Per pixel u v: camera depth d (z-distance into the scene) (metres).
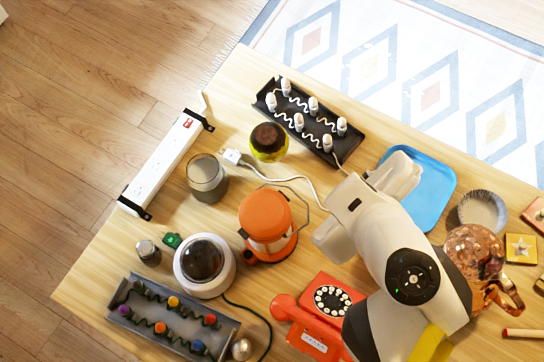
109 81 2.738
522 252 1.569
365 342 0.954
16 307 2.349
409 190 1.100
